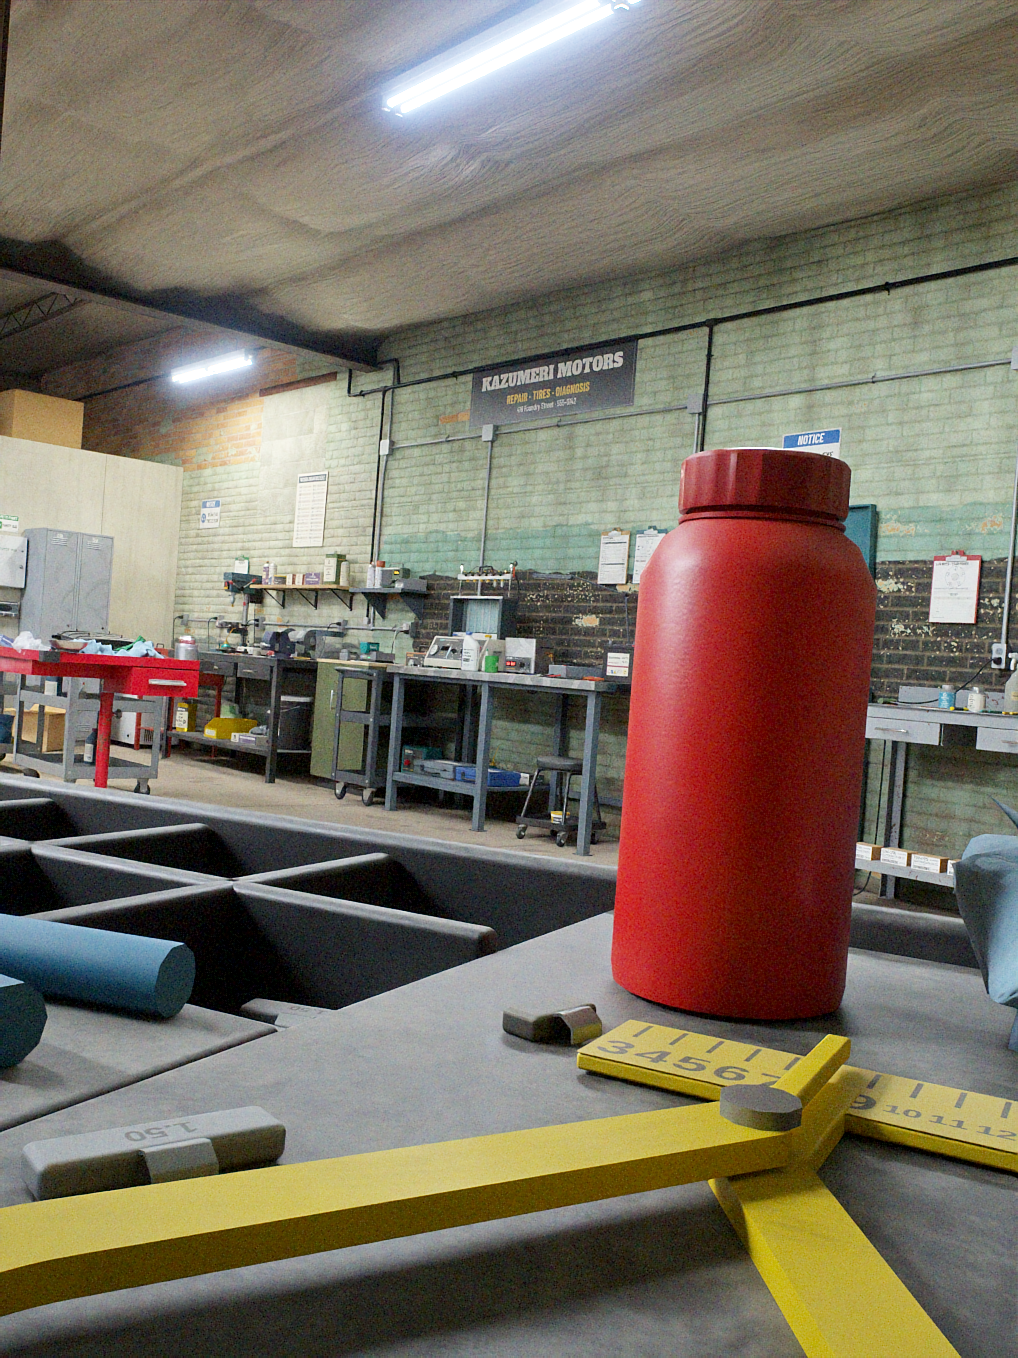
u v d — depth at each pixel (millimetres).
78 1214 177
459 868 551
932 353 5770
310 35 4638
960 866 365
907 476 5837
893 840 5762
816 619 350
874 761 5899
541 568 7709
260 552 10296
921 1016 374
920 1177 249
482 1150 211
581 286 7556
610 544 7242
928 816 5677
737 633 350
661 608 366
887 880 5776
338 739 8027
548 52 4505
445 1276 194
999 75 4476
